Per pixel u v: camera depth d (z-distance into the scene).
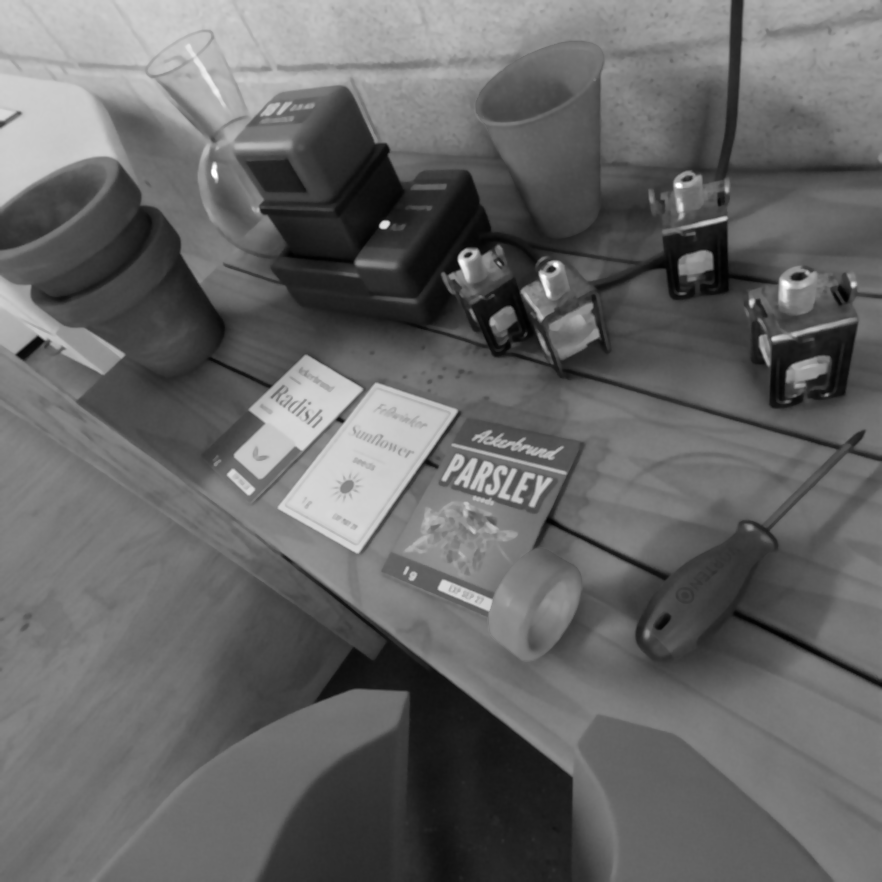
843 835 0.239
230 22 0.688
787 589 0.287
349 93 0.445
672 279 0.393
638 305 0.416
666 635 0.271
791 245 0.399
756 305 0.310
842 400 0.328
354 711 0.114
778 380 0.320
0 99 1.020
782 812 0.246
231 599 0.973
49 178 0.517
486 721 1.087
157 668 0.917
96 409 0.588
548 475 0.363
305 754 0.093
